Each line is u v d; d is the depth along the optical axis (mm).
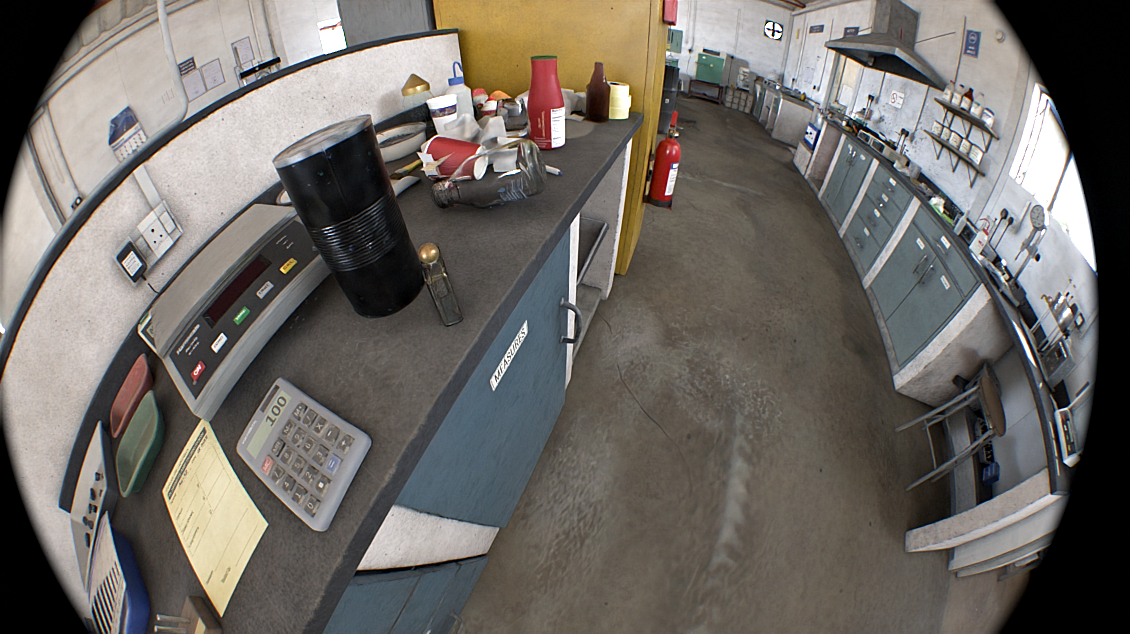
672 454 1002
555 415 981
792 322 1351
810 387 1104
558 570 774
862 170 1511
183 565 102
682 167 2559
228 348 224
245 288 263
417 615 350
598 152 602
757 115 4689
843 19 1518
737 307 1431
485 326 310
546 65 473
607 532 848
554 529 864
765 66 4446
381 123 741
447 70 889
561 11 705
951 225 651
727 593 649
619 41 734
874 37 862
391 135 728
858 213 1620
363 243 252
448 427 320
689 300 1471
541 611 684
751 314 1397
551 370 718
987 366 436
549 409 848
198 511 152
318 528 169
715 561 733
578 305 1379
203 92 1197
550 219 428
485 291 340
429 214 458
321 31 2438
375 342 300
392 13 811
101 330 167
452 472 359
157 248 271
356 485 205
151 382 245
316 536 172
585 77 881
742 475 915
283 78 412
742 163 2777
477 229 420
